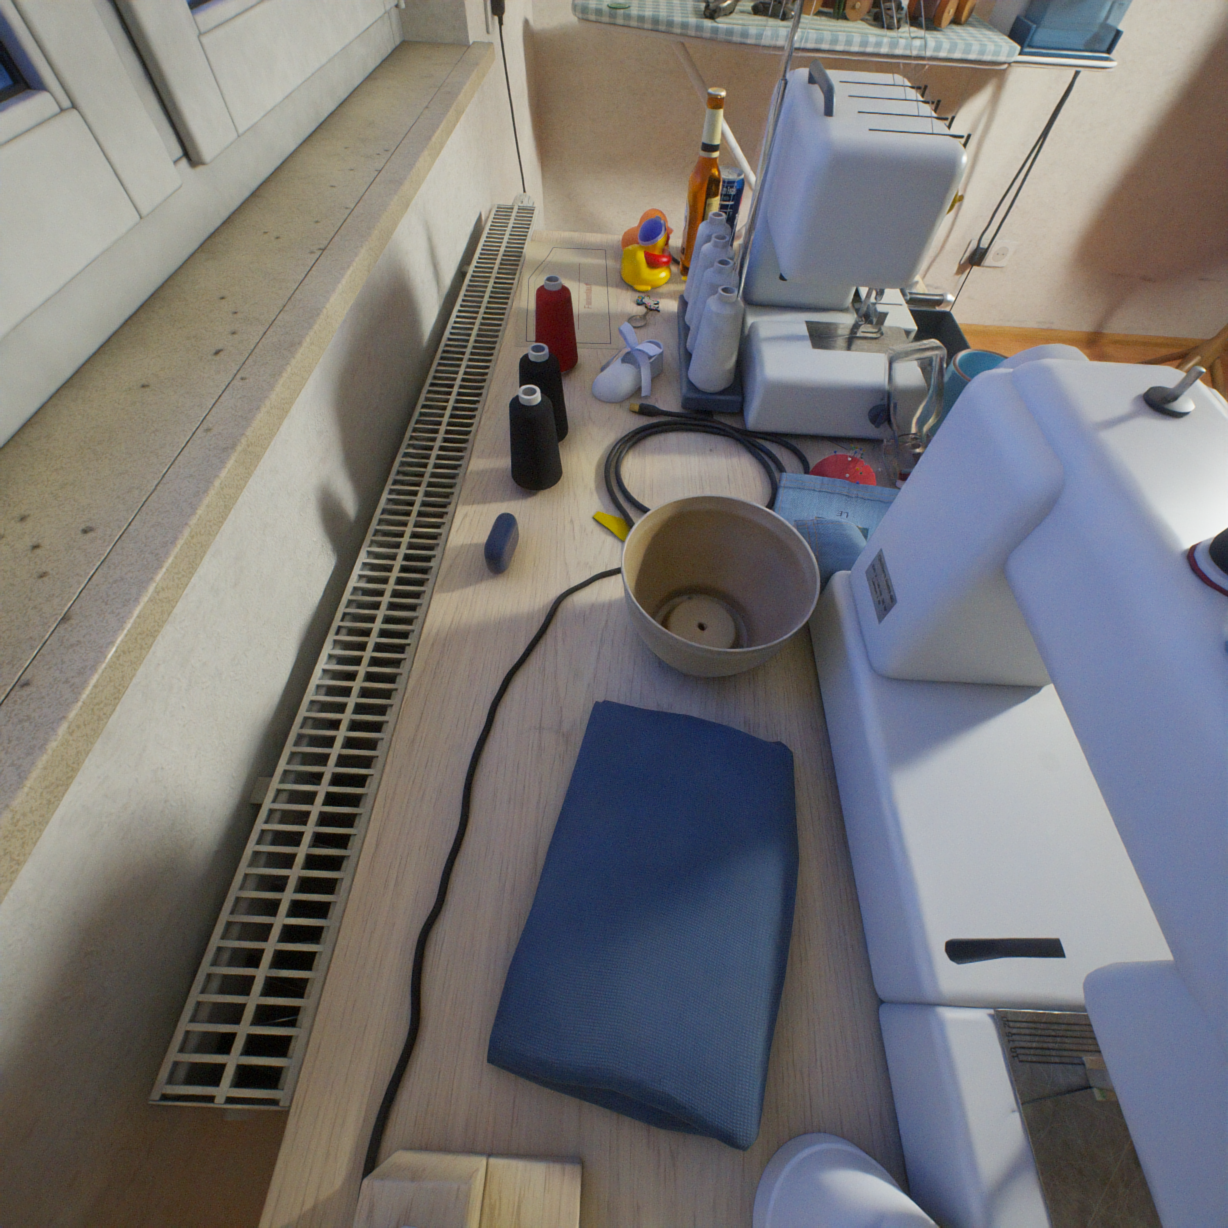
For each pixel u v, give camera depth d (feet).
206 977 1.336
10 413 1.310
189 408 1.407
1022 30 4.424
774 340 2.232
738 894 1.213
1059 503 0.886
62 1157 1.124
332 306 1.723
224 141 1.861
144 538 1.170
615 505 2.056
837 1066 1.184
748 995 1.120
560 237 3.261
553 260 3.064
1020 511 0.928
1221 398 1.026
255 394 1.448
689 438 2.304
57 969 1.091
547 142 6.019
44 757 0.913
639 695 1.646
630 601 1.434
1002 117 5.696
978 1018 1.015
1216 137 5.755
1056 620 0.879
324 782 1.596
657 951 1.147
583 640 1.743
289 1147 1.081
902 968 1.121
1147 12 5.059
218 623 1.486
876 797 1.265
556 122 5.877
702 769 1.376
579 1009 1.093
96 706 0.999
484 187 3.891
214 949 1.363
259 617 1.659
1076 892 1.135
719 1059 1.061
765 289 2.438
